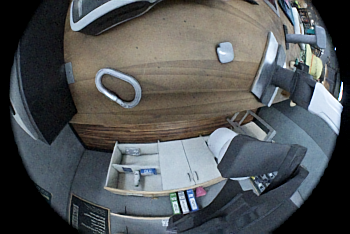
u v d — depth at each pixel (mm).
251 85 187
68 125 957
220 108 194
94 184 708
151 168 1103
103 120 153
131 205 622
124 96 143
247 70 167
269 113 1446
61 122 79
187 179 888
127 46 112
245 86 184
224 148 113
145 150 1473
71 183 442
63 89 90
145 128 1362
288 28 121
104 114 149
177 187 788
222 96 181
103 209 377
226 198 58
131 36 107
